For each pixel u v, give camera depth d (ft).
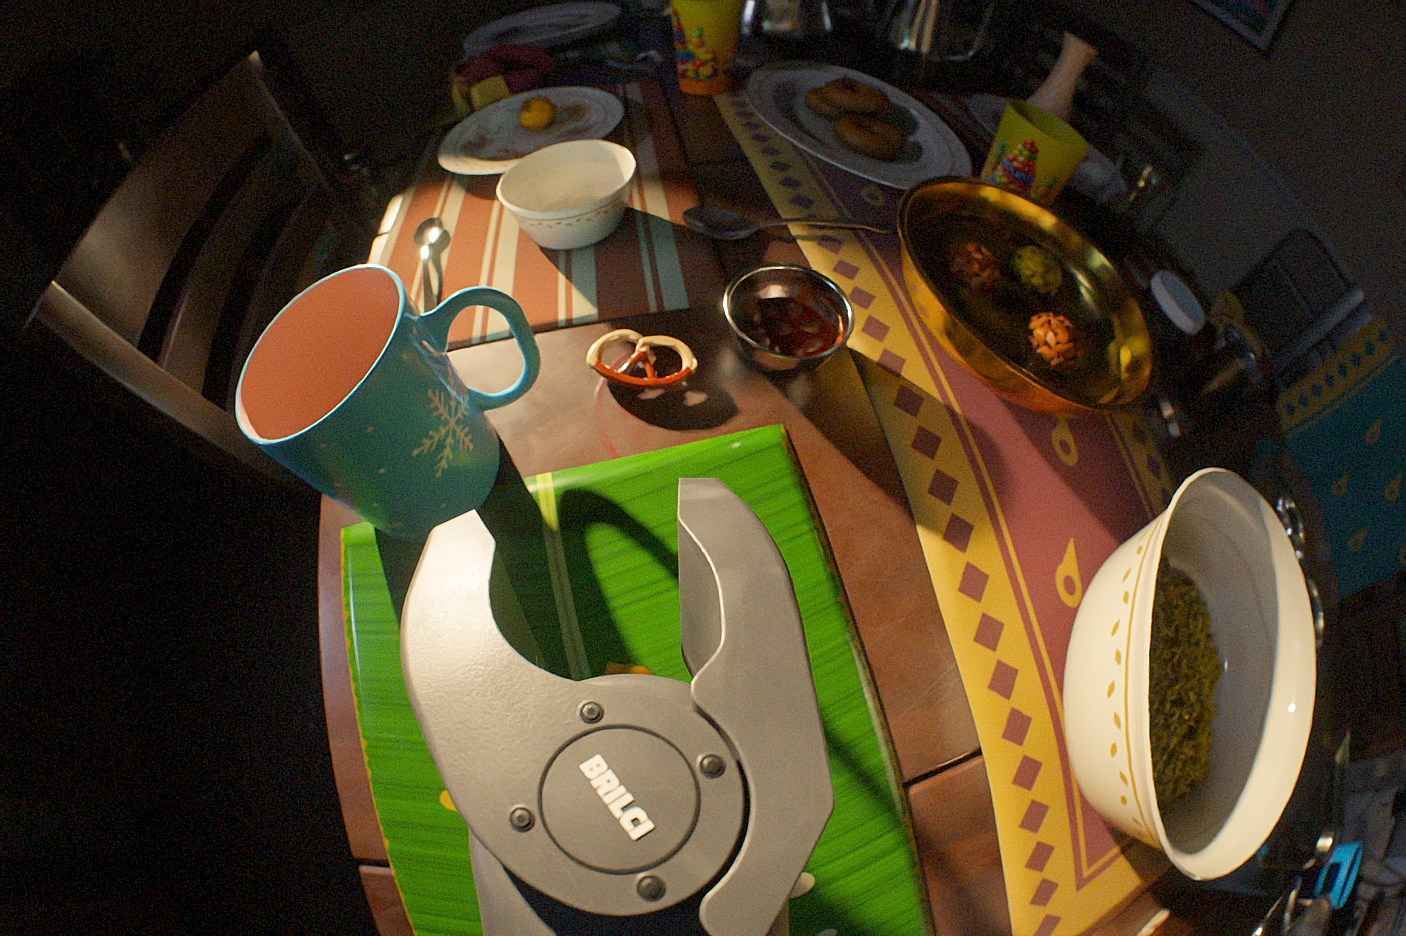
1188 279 1.322
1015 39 4.227
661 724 0.263
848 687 0.741
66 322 0.321
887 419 0.942
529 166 1.057
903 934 0.554
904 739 0.710
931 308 0.844
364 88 4.370
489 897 0.198
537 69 1.476
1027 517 0.867
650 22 1.994
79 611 1.695
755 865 0.197
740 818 0.219
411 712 0.691
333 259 1.532
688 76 1.436
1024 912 0.547
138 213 0.514
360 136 5.048
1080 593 0.804
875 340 1.021
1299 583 0.495
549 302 1.038
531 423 0.920
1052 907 0.542
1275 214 2.262
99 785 1.219
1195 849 0.371
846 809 0.659
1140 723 0.433
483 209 1.190
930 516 0.863
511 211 0.967
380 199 2.496
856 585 0.815
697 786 0.233
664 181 1.235
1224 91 2.096
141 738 2.021
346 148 2.112
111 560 2.274
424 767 0.655
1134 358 0.852
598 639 0.765
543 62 1.460
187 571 3.026
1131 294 0.867
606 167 1.111
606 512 0.848
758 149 1.329
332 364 0.685
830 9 1.426
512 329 0.715
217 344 4.086
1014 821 0.632
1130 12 2.646
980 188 0.991
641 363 0.968
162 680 2.543
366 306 0.645
